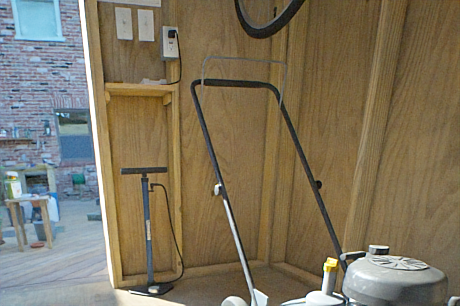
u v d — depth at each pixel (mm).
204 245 1944
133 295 1669
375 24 1209
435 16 1010
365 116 1228
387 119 1232
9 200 2553
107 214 1619
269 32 1184
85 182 8244
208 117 1673
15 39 6728
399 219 1252
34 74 7067
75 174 7845
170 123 1575
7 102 7113
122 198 1696
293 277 1817
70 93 7414
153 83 1437
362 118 1336
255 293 1092
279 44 1570
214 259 2001
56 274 2079
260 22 1574
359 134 1363
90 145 7988
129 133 1588
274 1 1551
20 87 7079
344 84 1392
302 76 1616
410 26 1089
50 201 4318
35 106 7301
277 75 1623
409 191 1196
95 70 1373
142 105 1558
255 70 1654
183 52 1524
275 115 1691
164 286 1746
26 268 2246
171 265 1927
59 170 7955
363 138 1253
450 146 1039
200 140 1706
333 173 1534
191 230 1883
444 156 1061
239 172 1839
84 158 8053
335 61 1415
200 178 1783
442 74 1023
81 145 7926
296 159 1767
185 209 1824
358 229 1392
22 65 6938
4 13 6507
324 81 1494
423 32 1053
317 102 1557
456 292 1093
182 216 1834
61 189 8133
